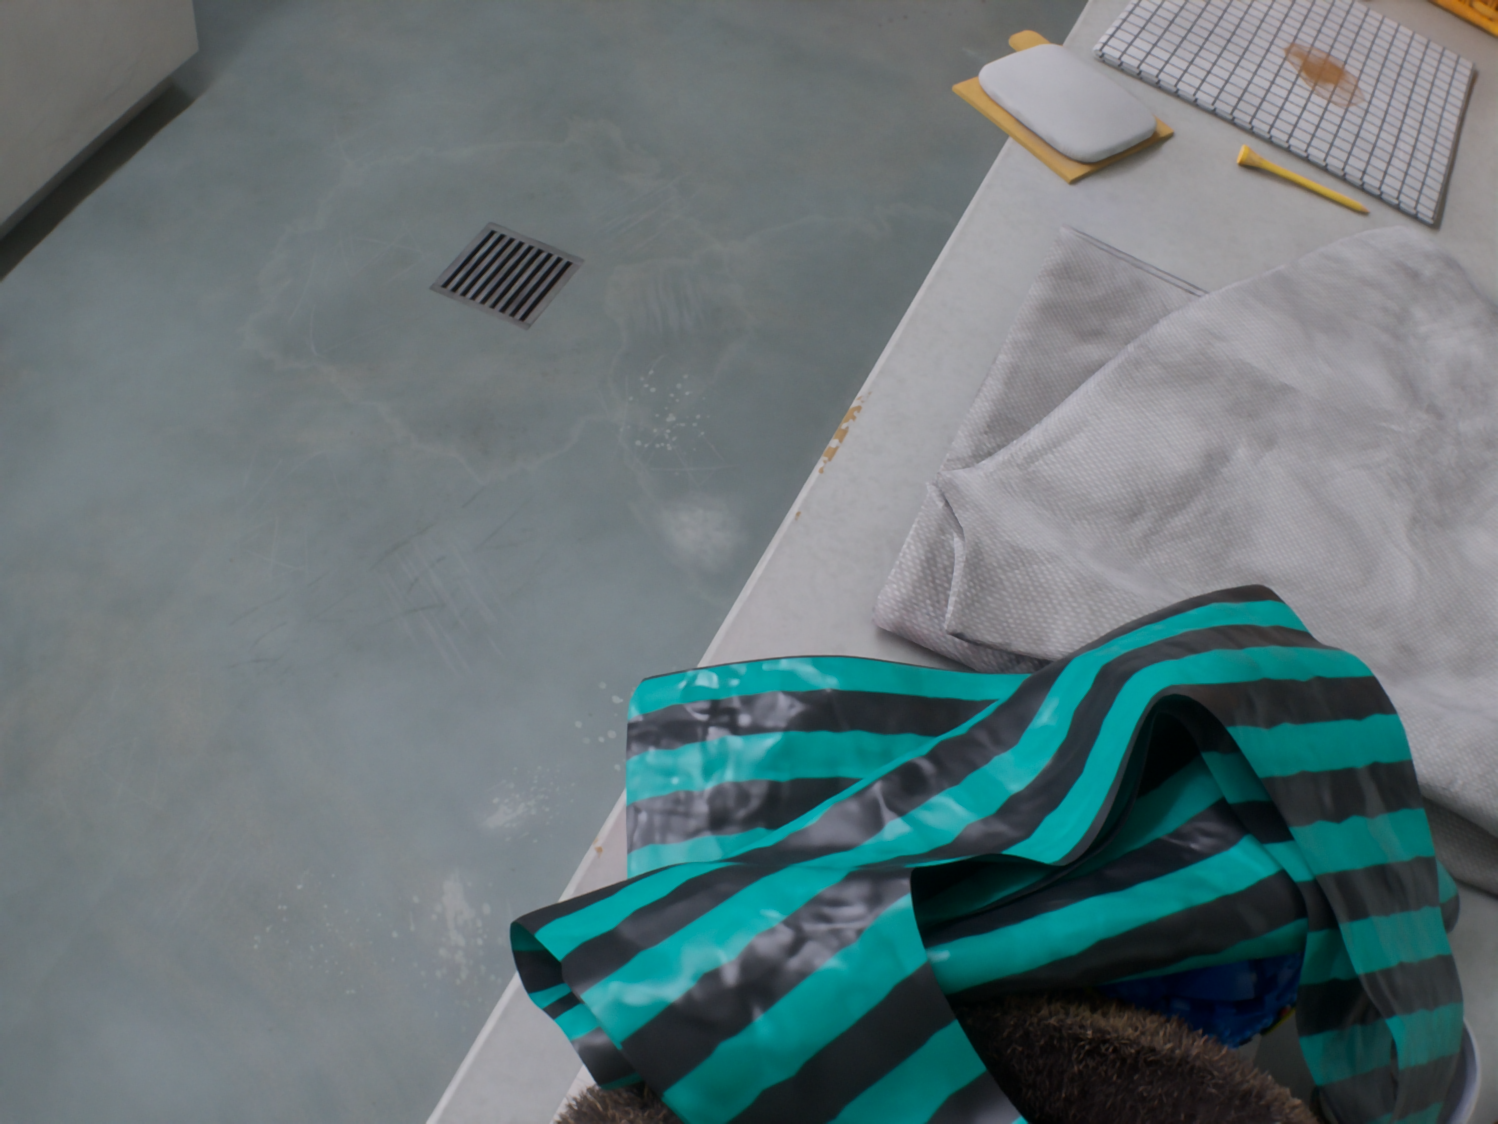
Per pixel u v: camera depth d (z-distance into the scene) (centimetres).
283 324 179.0
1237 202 73.9
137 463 164.1
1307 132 77.8
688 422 177.2
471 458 170.3
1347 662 42.2
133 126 198.8
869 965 32.6
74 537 157.0
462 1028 131.6
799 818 40.7
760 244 196.7
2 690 144.5
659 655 158.1
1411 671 54.4
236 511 162.0
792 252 196.5
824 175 206.8
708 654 54.2
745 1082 32.0
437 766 147.2
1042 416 61.5
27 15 157.7
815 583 56.5
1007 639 52.3
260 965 132.1
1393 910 37.0
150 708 146.2
